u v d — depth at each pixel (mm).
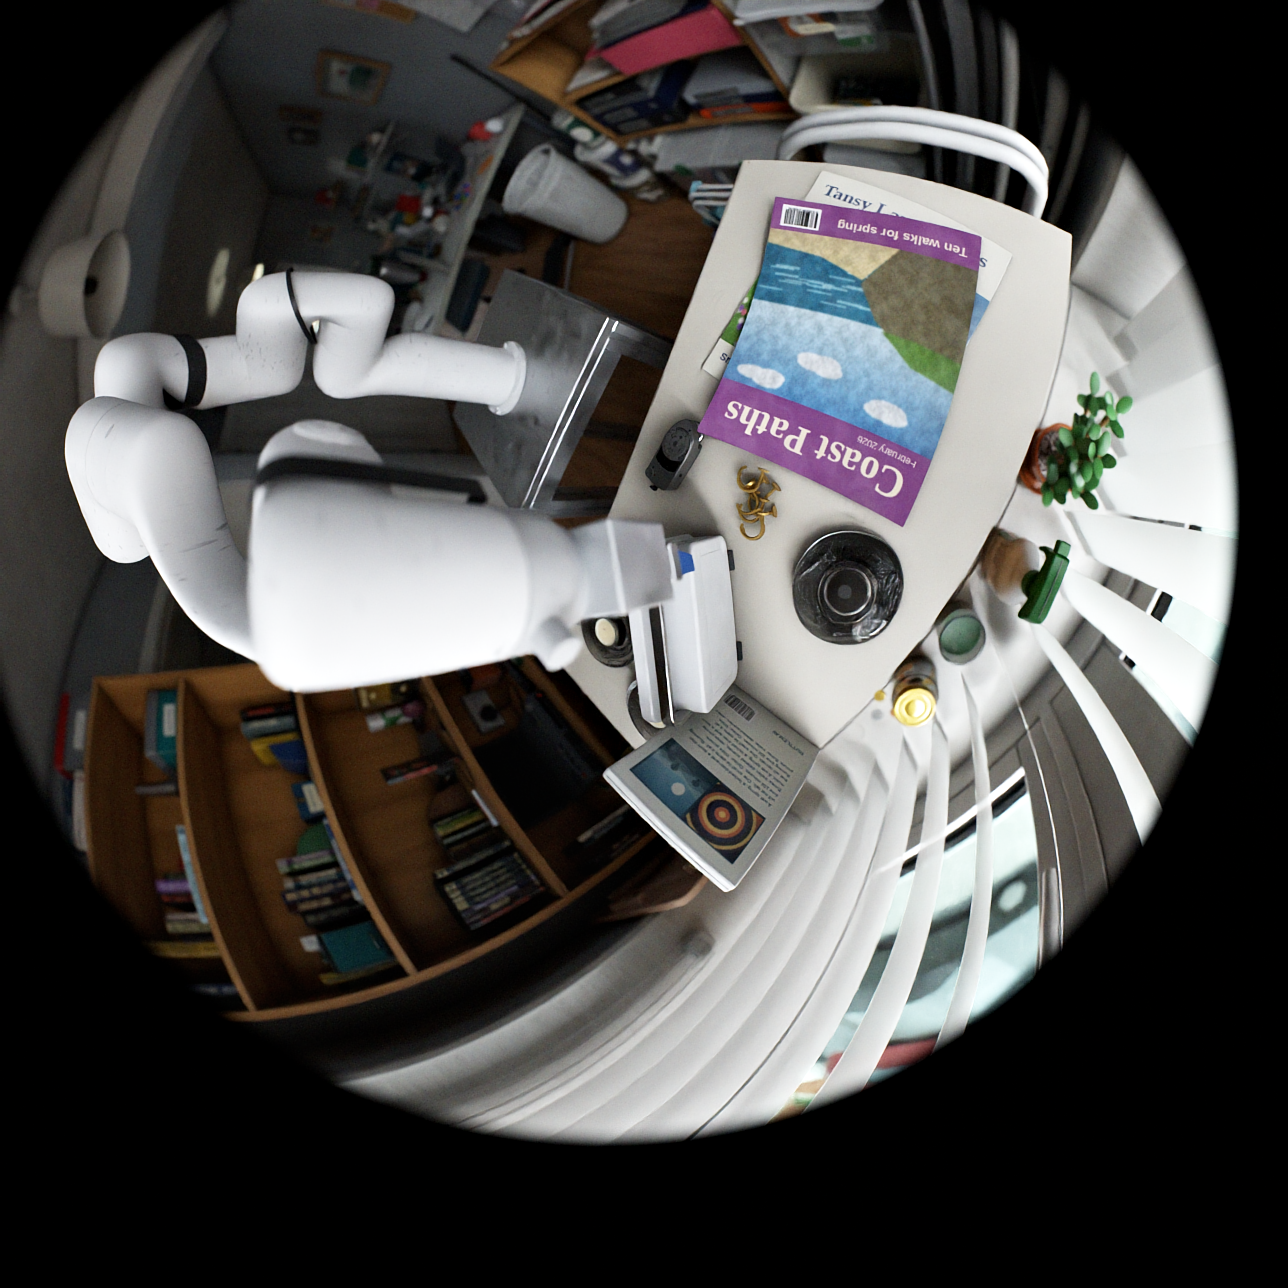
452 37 555
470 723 1029
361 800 653
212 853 229
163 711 364
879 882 206
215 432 1797
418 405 2977
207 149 580
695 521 396
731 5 237
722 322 353
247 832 390
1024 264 125
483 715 1043
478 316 2764
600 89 721
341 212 2968
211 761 432
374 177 2148
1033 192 103
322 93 733
